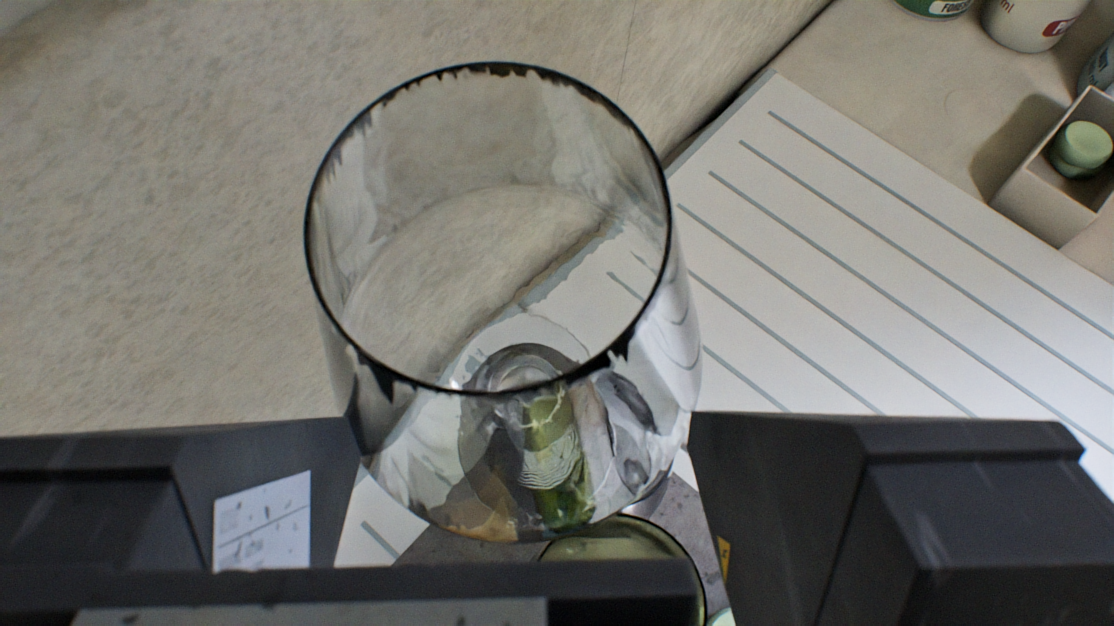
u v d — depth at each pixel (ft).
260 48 0.878
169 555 0.277
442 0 1.076
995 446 0.289
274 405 1.430
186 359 1.134
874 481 0.283
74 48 0.709
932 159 2.438
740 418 0.454
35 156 0.746
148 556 0.262
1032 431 0.297
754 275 2.158
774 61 2.593
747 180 2.302
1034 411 2.024
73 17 0.690
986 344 2.104
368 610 0.222
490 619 0.220
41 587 0.228
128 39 0.745
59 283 0.865
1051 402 2.039
